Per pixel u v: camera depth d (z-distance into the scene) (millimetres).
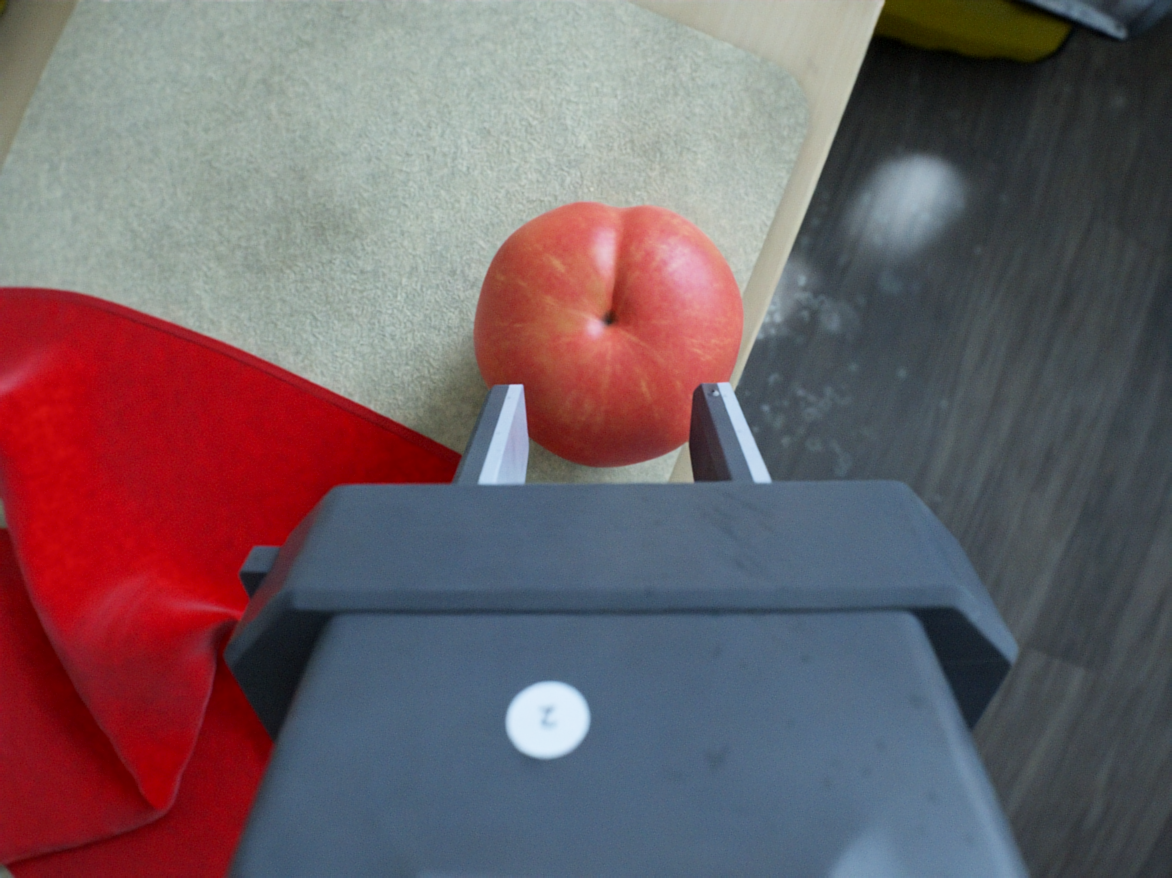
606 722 71
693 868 58
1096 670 1125
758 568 87
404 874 58
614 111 244
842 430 1088
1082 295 1093
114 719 227
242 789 249
